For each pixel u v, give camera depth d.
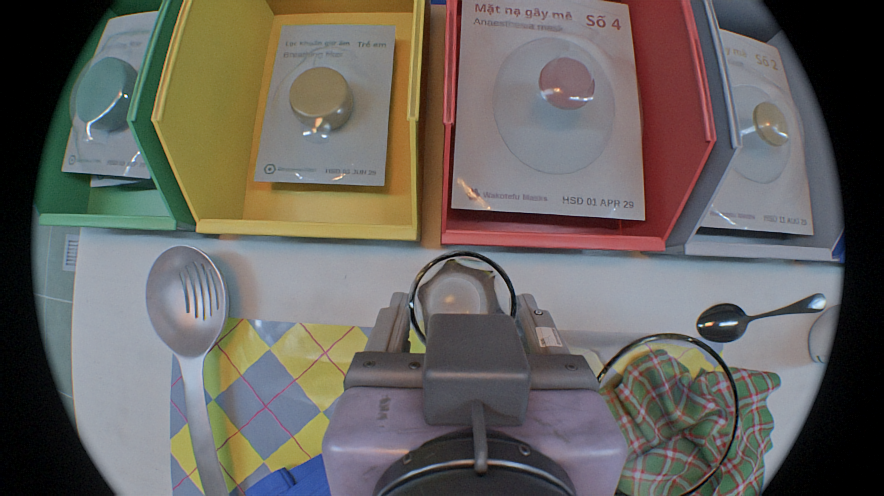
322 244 0.320
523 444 0.093
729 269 0.318
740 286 0.316
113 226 0.256
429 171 0.329
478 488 0.076
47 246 1.223
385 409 0.113
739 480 0.252
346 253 0.319
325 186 0.323
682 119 0.230
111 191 0.322
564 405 0.113
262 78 0.337
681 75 0.229
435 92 0.339
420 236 0.315
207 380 0.303
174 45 0.211
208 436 0.272
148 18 0.277
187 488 0.290
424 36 0.262
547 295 0.315
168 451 0.295
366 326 0.311
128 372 0.304
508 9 0.285
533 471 0.087
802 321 0.311
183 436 0.296
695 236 0.318
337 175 0.289
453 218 0.320
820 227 0.268
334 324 0.311
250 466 0.294
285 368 0.305
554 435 0.102
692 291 0.316
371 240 0.321
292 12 0.343
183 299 0.307
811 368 0.305
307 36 0.313
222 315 0.304
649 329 0.311
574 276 0.317
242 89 0.303
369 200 0.321
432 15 0.350
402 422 0.107
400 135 0.329
